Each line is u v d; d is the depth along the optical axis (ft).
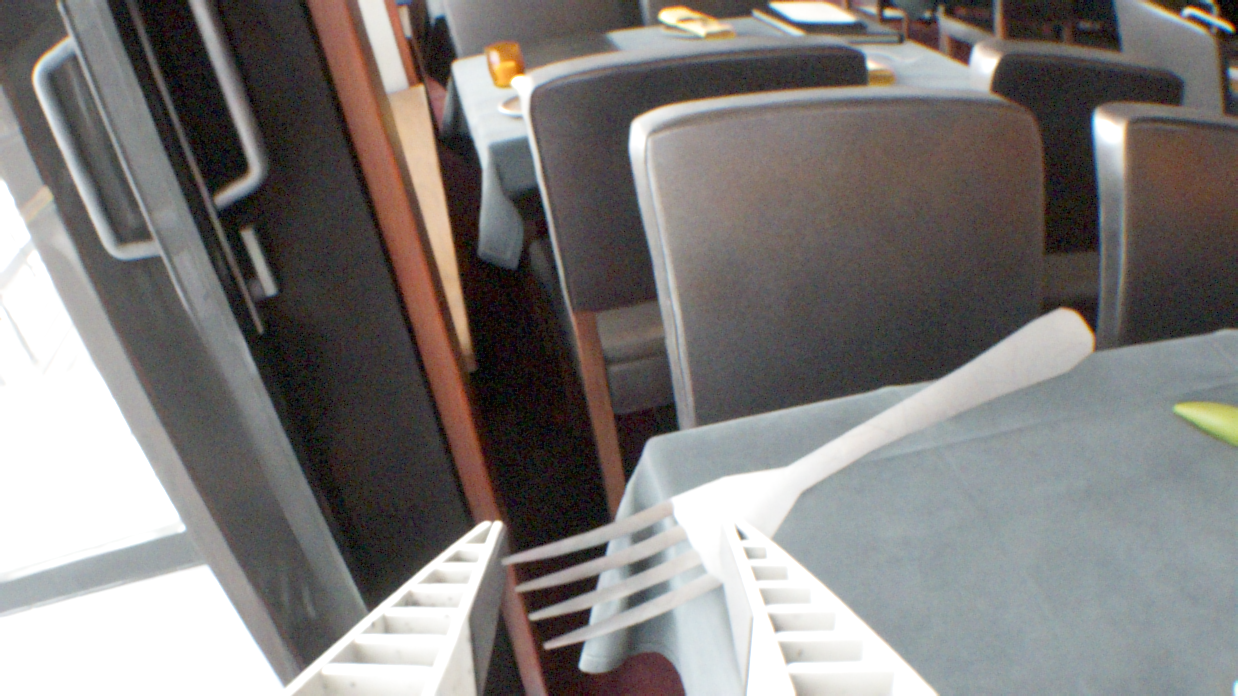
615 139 3.036
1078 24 14.707
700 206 2.305
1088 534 1.556
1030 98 2.690
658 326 4.101
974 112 2.041
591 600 0.638
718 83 2.818
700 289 2.468
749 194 2.266
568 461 5.981
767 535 0.656
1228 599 1.301
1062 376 1.923
